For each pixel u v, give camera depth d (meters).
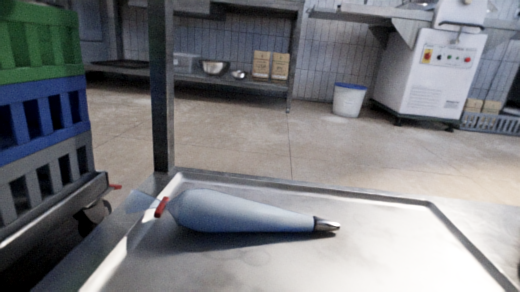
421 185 1.172
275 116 2.077
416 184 1.177
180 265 0.378
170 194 0.541
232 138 1.494
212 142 1.402
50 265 0.587
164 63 0.560
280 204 0.552
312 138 1.646
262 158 1.271
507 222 0.586
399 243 0.474
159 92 0.581
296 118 2.087
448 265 0.434
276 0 1.965
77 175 0.565
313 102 2.828
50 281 0.338
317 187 0.607
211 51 2.780
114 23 2.684
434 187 1.167
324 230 0.470
